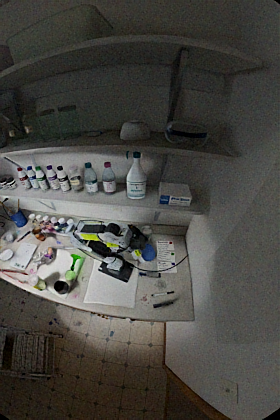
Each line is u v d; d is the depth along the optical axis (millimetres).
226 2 156
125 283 756
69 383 687
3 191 735
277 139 240
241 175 408
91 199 672
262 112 275
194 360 452
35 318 1128
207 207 685
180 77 309
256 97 284
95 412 493
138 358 943
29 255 827
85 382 723
